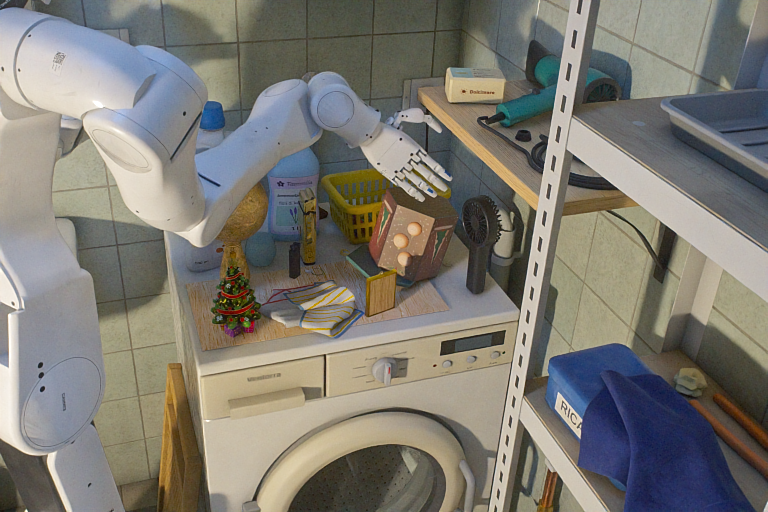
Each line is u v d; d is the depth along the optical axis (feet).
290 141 4.158
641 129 2.987
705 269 3.919
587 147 3.013
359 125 4.315
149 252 6.218
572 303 5.136
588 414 3.376
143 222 6.077
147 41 5.429
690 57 3.821
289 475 4.892
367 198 6.198
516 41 5.361
